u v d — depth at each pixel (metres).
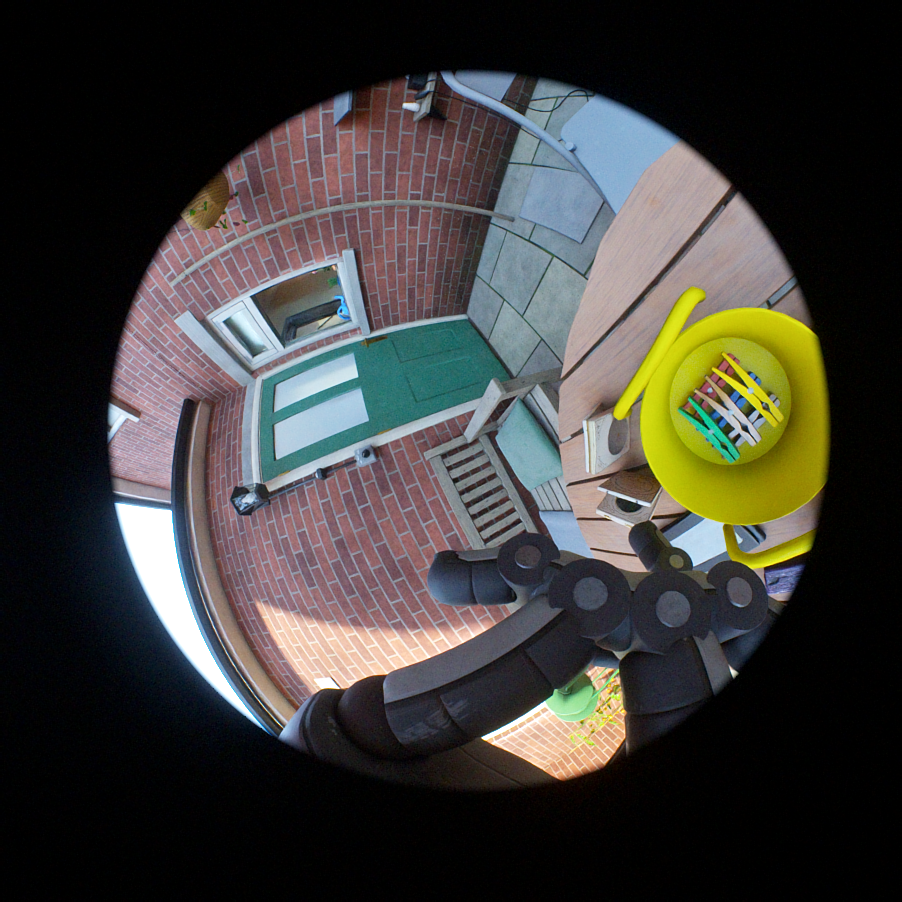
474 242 0.936
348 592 0.640
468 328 1.546
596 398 0.202
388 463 0.968
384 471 0.946
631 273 0.100
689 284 0.060
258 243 0.288
